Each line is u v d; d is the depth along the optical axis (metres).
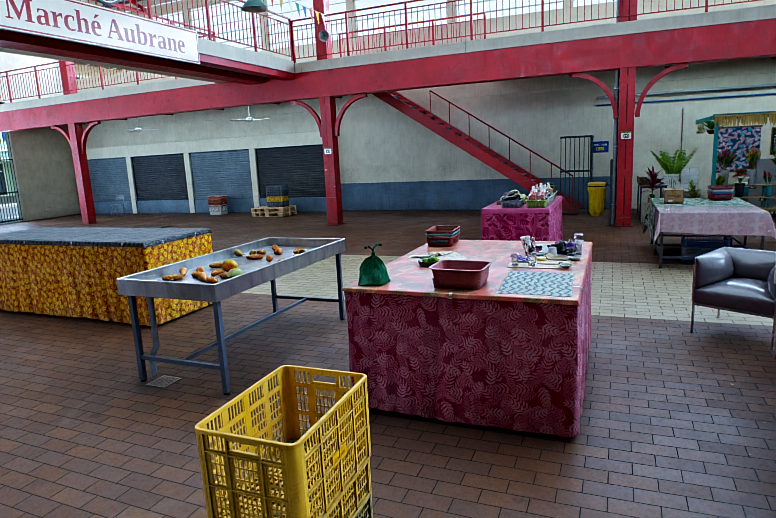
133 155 20.518
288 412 2.428
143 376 4.505
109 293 6.161
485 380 3.394
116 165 21.060
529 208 8.030
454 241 5.132
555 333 3.169
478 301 3.312
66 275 6.375
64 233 6.974
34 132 20.531
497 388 3.379
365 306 3.622
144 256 5.838
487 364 3.369
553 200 9.043
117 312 6.153
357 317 3.657
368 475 2.302
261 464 1.779
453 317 3.395
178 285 4.077
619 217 11.637
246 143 18.455
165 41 9.790
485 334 3.336
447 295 3.377
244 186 18.928
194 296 4.037
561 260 4.151
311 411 2.387
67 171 21.864
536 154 14.095
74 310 6.423
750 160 11.557
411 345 3.544
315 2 13.327
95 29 8.449
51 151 21.197
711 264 4.910
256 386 2.204
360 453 2.211
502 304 3.260
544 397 3.273
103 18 8.574
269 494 1.801
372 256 3.703
